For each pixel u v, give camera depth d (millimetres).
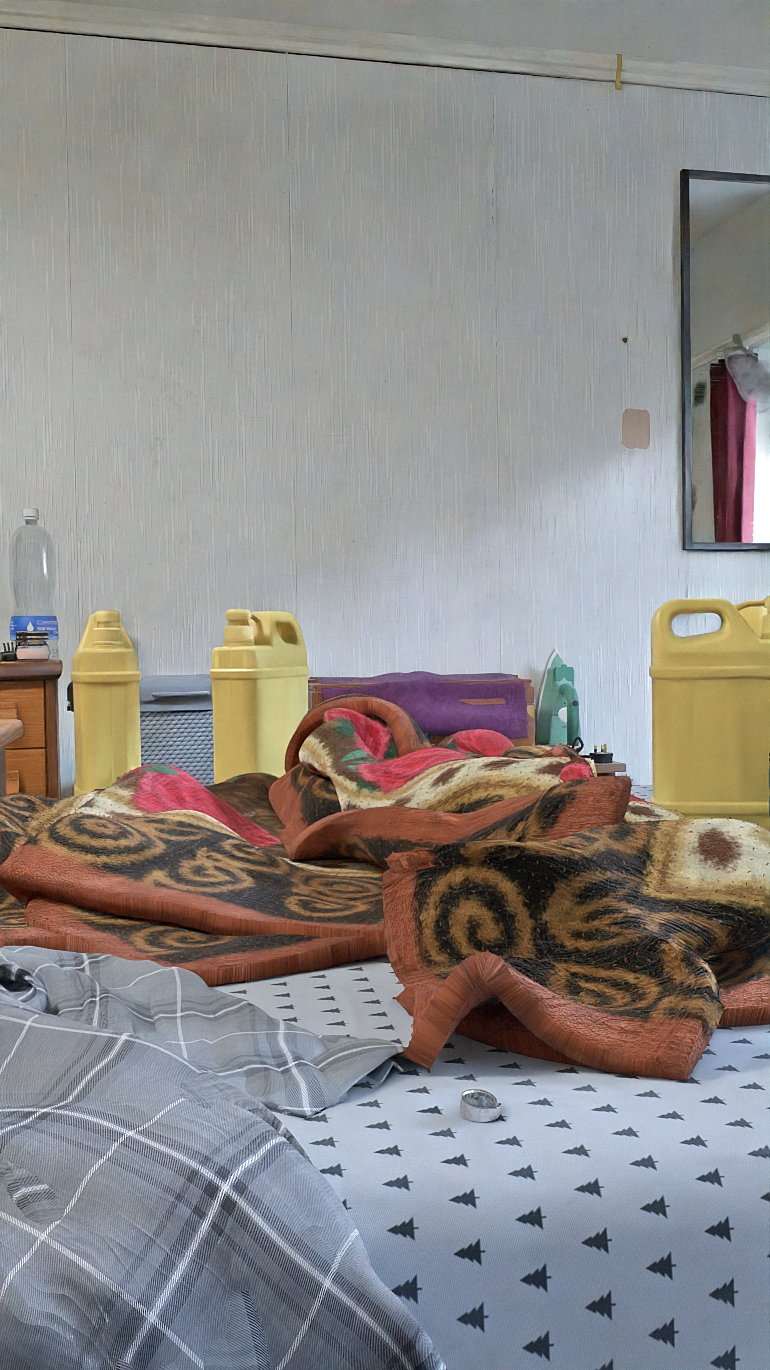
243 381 3166
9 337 3033
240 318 3159
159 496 3129
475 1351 588
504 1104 691
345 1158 622
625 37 3367
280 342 3184
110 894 1083
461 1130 653
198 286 3132
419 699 2961
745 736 1527
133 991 888
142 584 3127
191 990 891
